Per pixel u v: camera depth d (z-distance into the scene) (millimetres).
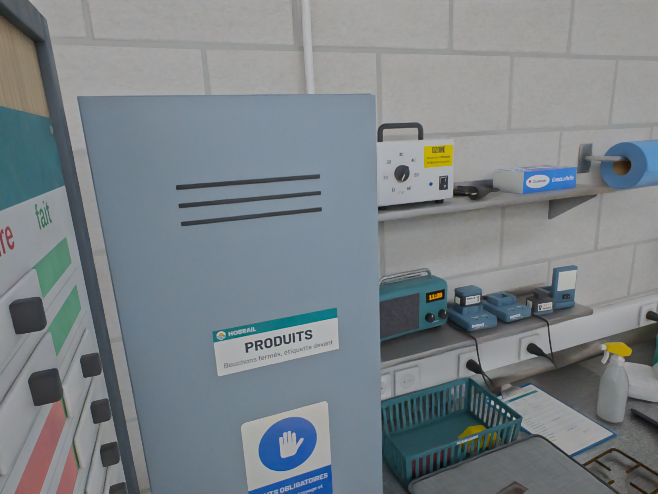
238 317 636
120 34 897
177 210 570
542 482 1008
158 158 548
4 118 301
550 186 1228
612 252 1627
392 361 1100
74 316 412
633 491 1075
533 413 1380
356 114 632
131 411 1085
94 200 949
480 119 1273
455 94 1223
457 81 1216
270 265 636
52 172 407
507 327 1250
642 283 1735
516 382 1561
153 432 627
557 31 1304
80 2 861
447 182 1067
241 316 637
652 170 1309
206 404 648
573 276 1347
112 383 551
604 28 1370
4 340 239
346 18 1062
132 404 1082
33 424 275
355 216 669
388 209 1043
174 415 633
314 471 750
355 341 722
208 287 609
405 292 1164
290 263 647
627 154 1353
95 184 529
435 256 1325
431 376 1366
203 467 670
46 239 359
